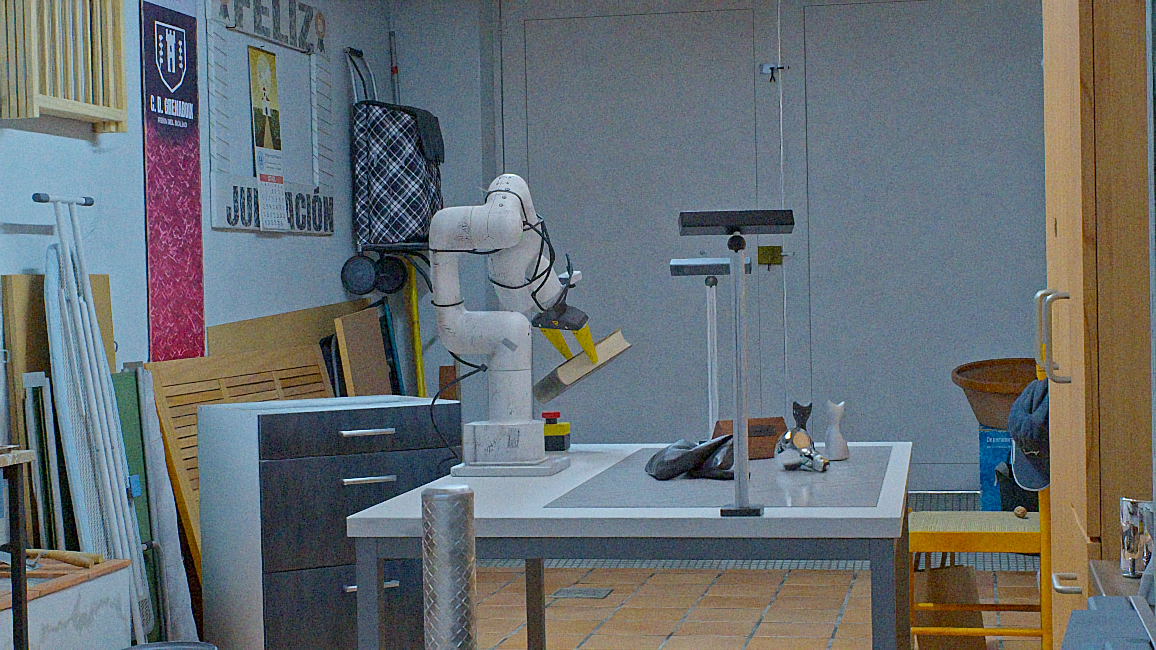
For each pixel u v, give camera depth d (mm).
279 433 5101
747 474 2878
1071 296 2884
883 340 8653
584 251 8909
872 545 2827
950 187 8574
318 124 7706
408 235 8020
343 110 8108
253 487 5121
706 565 7690
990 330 8560
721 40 8754
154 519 5753
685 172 8805
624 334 8884
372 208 8049
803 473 3445
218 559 5360
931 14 8567
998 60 8516
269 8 7191
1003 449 8027
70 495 5269
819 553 2841
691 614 6612
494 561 7899
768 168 8718
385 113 8022
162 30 6256
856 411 8687
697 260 4085
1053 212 3430
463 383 8771
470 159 8732
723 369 8799
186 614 5984
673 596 6993
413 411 5305
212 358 6552
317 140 7694
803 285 8704
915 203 8607
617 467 3633
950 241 8582
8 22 5200
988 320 8560
